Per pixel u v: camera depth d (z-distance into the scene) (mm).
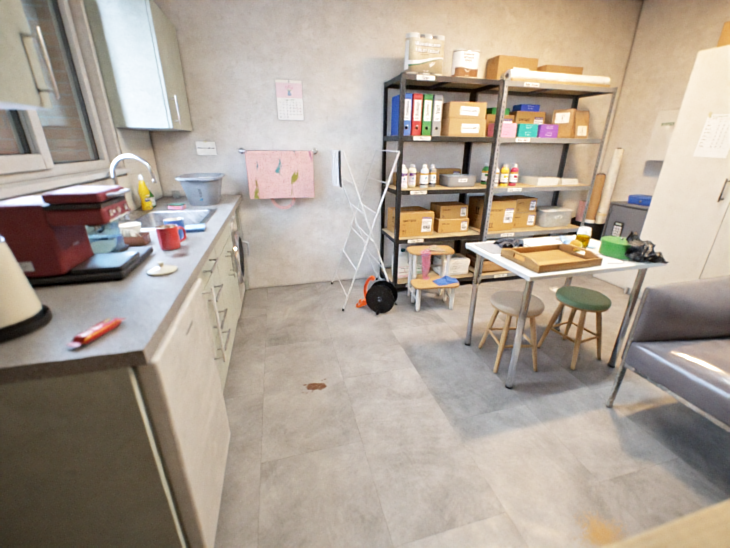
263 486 1368
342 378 2005
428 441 1585
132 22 1879
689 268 2657
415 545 1172
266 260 3165
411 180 2950
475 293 2197
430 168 2991
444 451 1534
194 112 2602
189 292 1147
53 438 736
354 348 2301
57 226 981
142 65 1957
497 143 2891
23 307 770
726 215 2409
